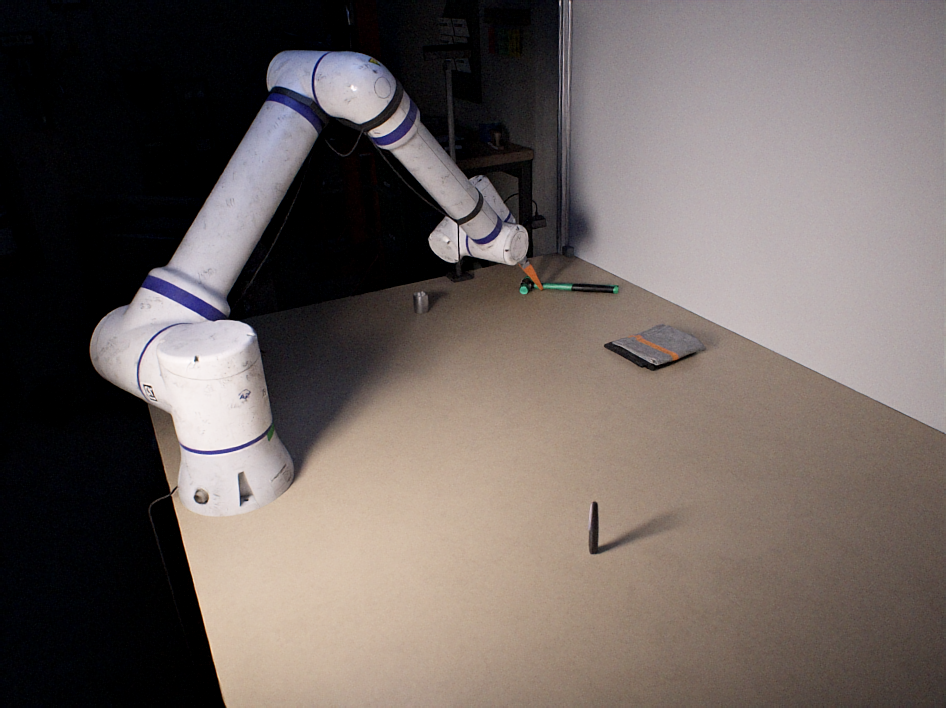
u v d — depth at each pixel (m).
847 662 0.956
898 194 1.376
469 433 1.475
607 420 1.497
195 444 1.238
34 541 2.463
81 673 1.974
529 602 1.069
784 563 1.119
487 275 2.259
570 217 2.356
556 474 1.342
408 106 1.457
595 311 1.985
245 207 1.391
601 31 2.010
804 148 1.532
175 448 1.469
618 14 1.934
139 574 2.304
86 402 3.069
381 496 1.305
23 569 2.346
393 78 1.421
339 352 1.825
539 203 3.238
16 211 5.091
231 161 1.418
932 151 1.303
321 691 0.949
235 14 5.256
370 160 3.838
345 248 4.567
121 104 5.167
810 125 1.506
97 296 2.871
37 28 4.803
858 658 0.961
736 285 1.792
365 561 1.159
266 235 2.887
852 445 1.385
